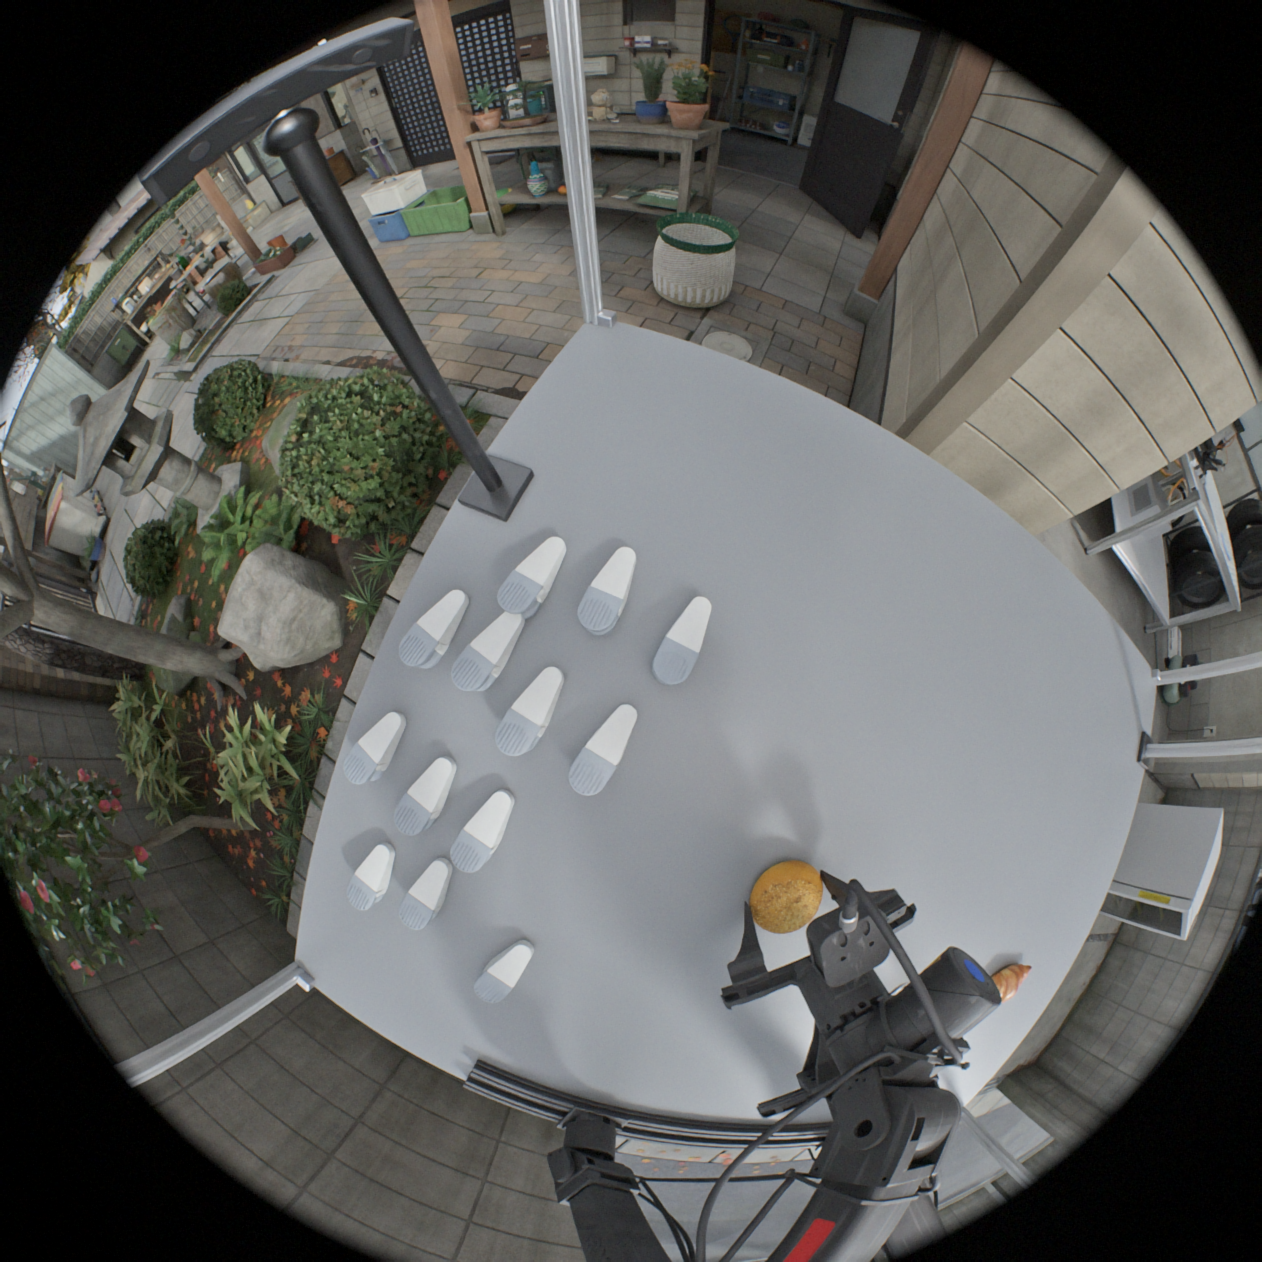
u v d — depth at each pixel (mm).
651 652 372
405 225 1545
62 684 592
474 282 1492
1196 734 782
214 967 534
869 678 367
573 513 394
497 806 336
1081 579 1239
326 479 918
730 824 346
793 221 1629
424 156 1893
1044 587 383
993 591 382
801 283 1485
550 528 392
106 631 528
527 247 1549
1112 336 189
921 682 366
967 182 366
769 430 411
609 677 369
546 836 345
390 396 970
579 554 387
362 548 1224
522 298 1453
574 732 361
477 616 378
